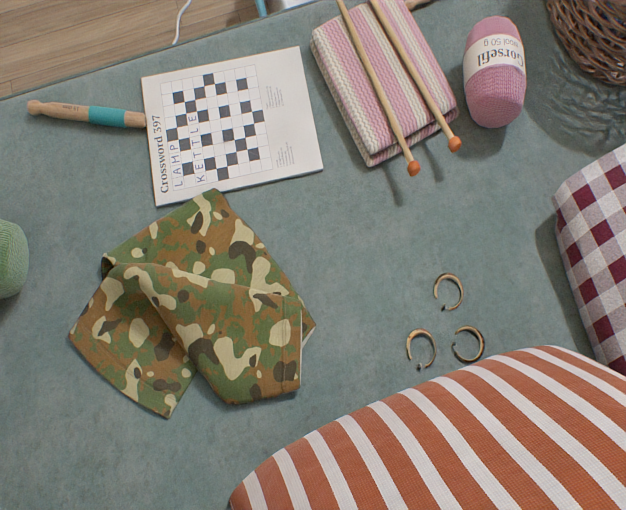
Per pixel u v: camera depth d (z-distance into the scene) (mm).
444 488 467
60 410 700
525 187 799
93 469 683
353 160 803
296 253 763
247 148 798
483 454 486
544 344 740
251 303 715
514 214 788
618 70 819
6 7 1379
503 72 763
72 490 676
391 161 805
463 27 870
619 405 491
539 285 761
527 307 752
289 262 759
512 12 880
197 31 1377
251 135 803
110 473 682
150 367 712
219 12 1394
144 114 815
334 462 544
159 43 1365
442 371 726
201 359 699
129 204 776
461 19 874
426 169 803
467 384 582
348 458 540
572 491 426
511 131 823
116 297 720
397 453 518
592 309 721
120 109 798
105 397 706
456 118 826
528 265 768
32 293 739
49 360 716
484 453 487
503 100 765
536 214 789
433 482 476
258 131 805
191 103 814
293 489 544
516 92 765
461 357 728
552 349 635
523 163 809
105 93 824
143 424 698
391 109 796
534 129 825
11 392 705
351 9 844
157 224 752
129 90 826
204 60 843
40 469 681
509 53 769
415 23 840
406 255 767
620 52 792
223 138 801
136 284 701
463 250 771
